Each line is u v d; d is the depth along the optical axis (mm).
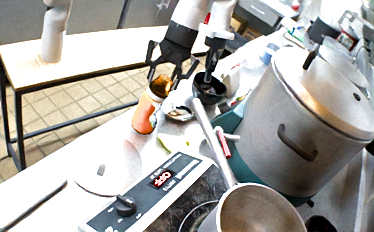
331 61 954
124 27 2493
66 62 1117
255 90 743
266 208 538
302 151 570
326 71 687
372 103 1278
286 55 685
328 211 836
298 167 645
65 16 973
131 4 2354
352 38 2321
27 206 492
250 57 1396
